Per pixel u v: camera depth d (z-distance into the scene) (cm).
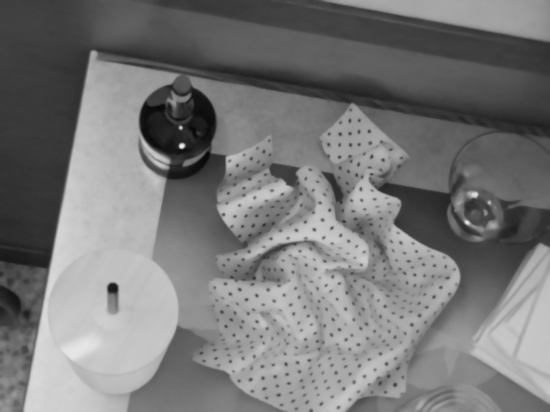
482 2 95.9
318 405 104.8
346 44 106.5
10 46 116.8
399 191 115.1
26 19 110.3
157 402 107.5
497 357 109.2
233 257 107.6
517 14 97.0
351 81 114.2
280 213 109.9
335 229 105.2
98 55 114.5
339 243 105.9
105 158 112.2
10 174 157.3
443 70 109.1
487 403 100.9
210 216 112.1
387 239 108.2
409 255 107.8
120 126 113.1
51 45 115.2
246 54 111.4
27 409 106.0
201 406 107.9
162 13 105.4
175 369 108.4
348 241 106.1
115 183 111.8
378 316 107.5
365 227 111.4
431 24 99.9
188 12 104.5
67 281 91.4
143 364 90.4
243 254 107.1
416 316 105.4
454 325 112.7
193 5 101.4
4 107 133.4
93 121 112.9
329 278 108.7
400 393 110.3
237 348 106.6
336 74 113.0
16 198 167.9
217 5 100.8
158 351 90.8
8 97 130.2
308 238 105.3
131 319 91.1
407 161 116.0
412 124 117.0
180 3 101.3
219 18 104.9
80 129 112.6
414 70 109.9
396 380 110.4
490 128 117.9
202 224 111.9
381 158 108.9
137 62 114.8
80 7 106.4
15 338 201.2
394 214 107.7
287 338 108.6
